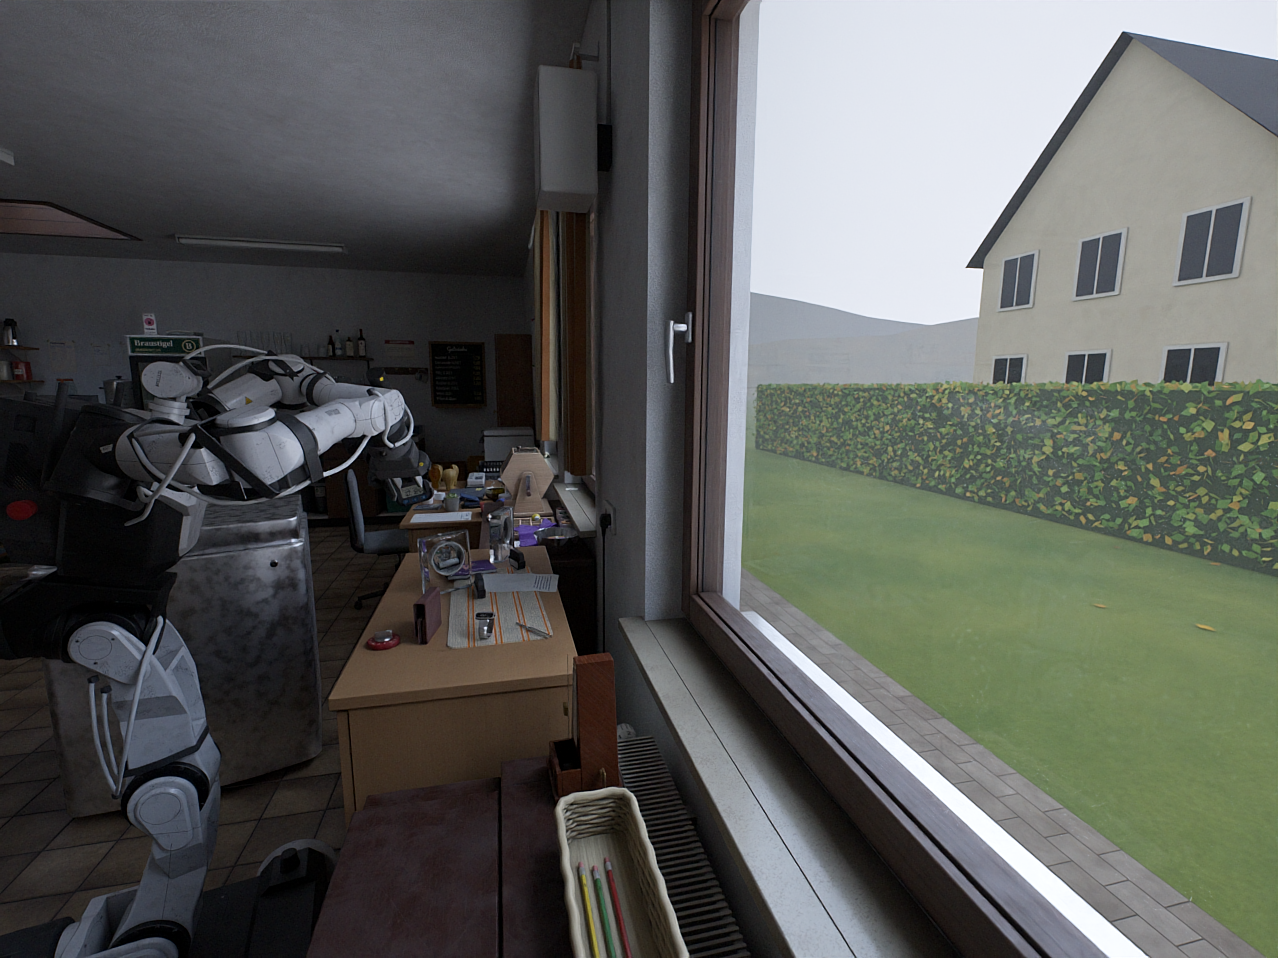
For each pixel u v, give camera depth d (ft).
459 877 2.621
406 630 4.266
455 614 4.538
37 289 18.604
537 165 5.182
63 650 3.596
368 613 12.496
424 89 7.995
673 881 2.860
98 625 3.595
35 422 3.305
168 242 16.792
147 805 3.794
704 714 3.313
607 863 2.640
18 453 3.311
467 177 11.376
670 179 4.154
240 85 7.919
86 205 13.330
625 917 2.400
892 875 2.227
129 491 3.208
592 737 3.104
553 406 10.060
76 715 6.248
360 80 7.769
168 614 6.429
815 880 2.202
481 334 21.901
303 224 14.806
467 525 10.298
